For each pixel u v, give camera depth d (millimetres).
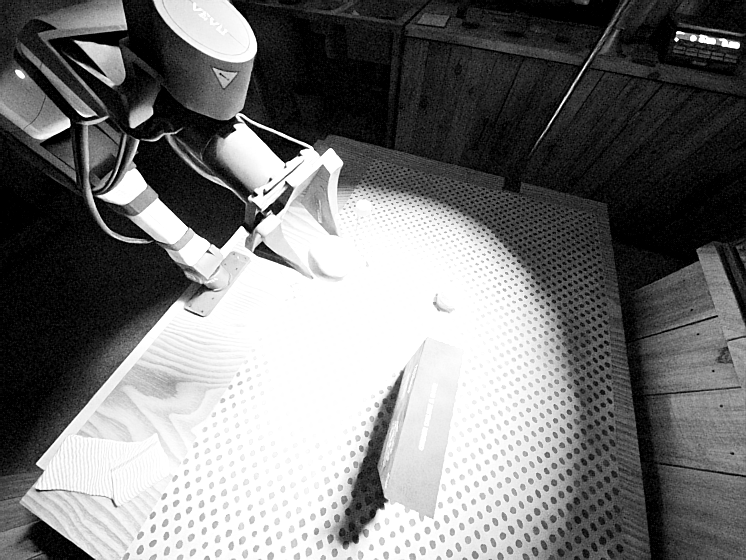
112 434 492
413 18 1260
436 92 1385
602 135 1254
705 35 1000
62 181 314
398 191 865
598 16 1309
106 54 174
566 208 838
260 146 226
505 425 511
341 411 520
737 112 1015
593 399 538
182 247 486
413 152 1730
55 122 261
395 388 544
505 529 430
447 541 422
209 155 214
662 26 1101
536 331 615
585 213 828
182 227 479
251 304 641
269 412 516
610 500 452
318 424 507
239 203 1818
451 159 1666
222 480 458
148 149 2135
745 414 398
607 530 431
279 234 225
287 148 2169
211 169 226
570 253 741
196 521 429
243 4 1382
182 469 465
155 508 436
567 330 618
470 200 849
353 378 553
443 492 455
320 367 564
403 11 1455
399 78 1927
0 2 1375
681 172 1248
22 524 692
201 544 414
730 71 979
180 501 442
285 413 516
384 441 490
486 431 505
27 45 176
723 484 394
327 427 505
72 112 208
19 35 171
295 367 563
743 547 351
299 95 1886
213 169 224
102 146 339
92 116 219
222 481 457
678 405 494
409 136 1649
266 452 481
